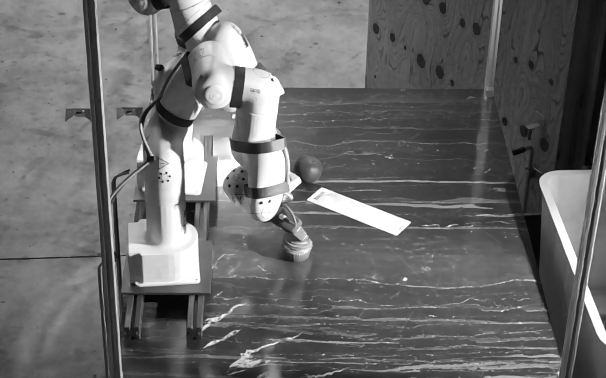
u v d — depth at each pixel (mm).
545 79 4025
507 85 4184
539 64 4028
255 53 5389
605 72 4605
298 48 5429
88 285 4210
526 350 2789
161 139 2789
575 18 3839
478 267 3005
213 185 3169
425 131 3445
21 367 3907
